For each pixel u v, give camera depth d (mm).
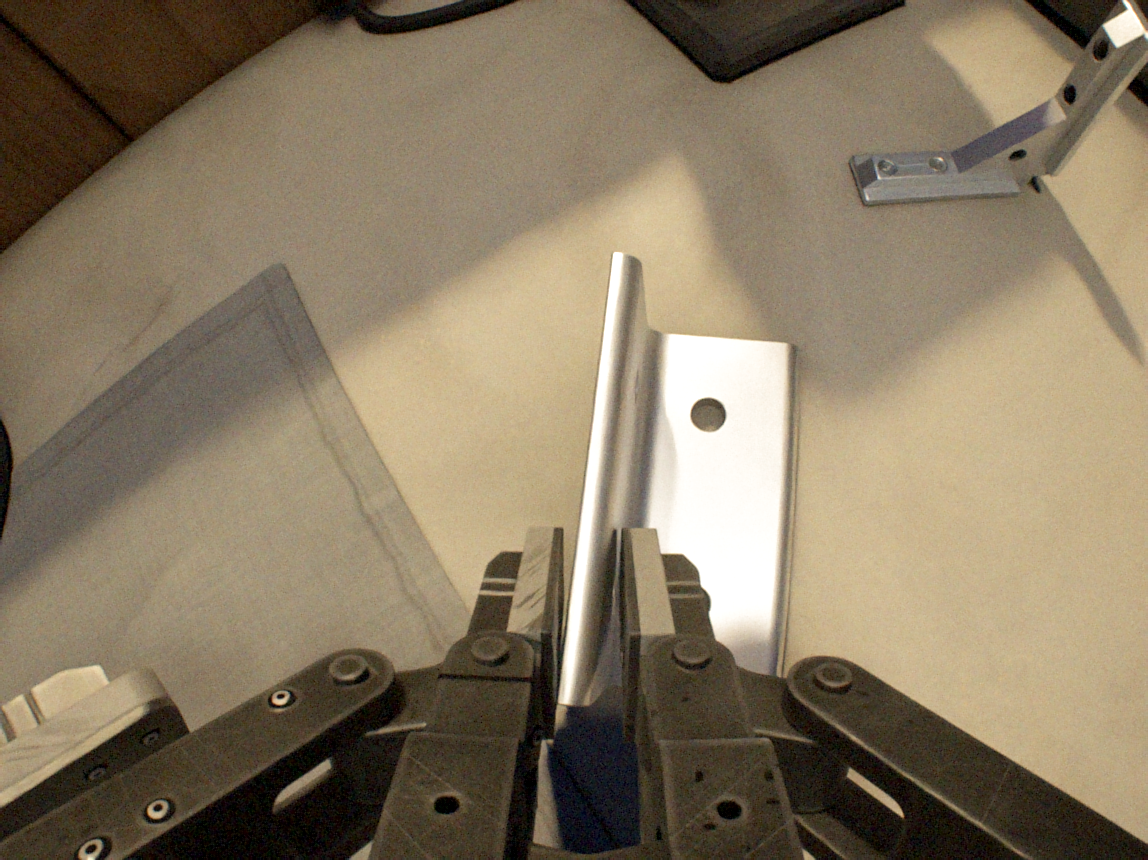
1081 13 176
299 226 201
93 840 50
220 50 224
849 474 156
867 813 79
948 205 173
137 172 224
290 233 201
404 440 174
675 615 104
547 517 163
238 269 200
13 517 186
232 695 158
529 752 88
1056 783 126
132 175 225
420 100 210
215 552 171
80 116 208
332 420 177
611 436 121
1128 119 174
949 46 190
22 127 196
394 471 172
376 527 167
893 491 153
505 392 174
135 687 72
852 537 151
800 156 183
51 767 61
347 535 167
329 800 82
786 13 184
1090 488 145
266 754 66
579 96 200
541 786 143
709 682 81
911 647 142
